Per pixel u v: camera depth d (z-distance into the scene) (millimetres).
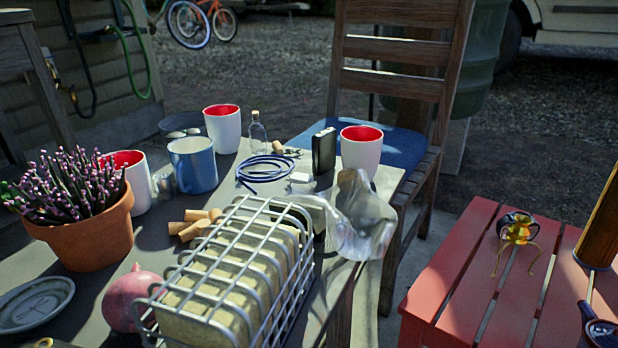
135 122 2294
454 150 1841
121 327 404
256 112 806
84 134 2011
